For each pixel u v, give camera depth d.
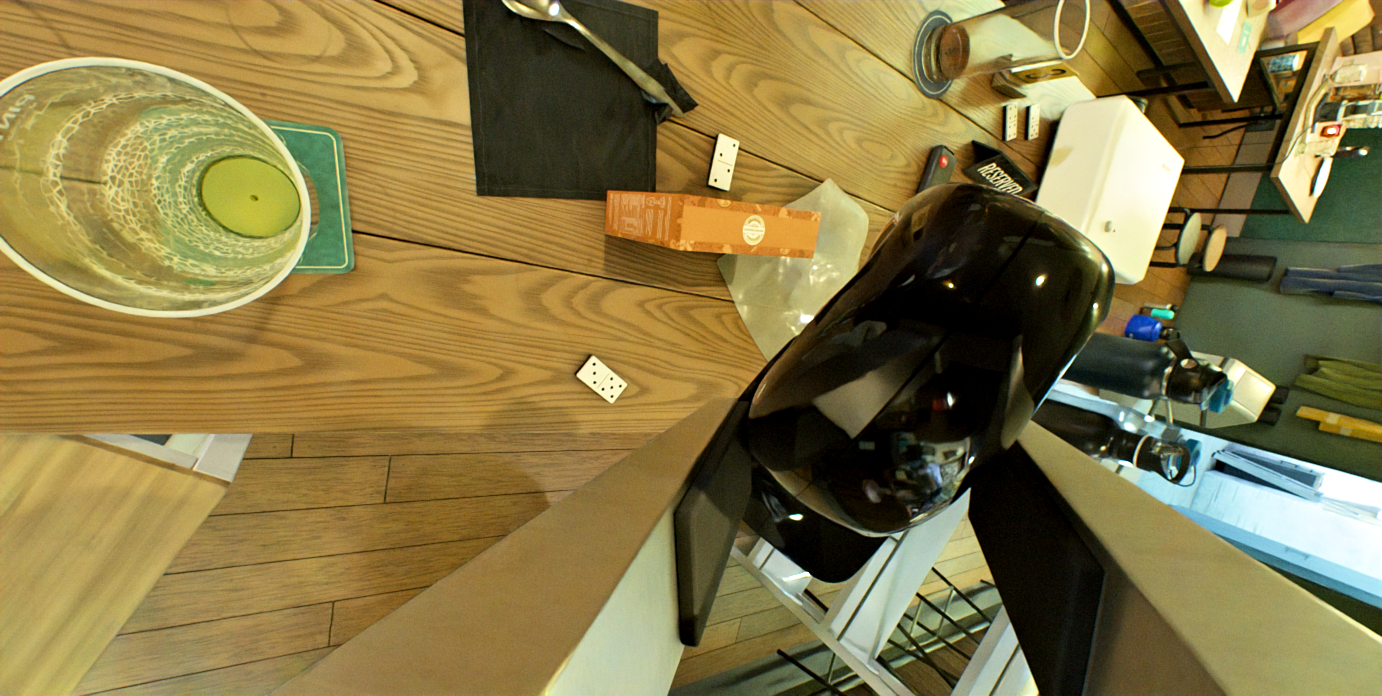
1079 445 0.769
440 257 0.385
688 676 2.180
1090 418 0.767
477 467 1.464
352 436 1.273
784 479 0.057
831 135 0.564
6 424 0.288
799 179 0.555
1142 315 3.941
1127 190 0.782
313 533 1.279
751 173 0.519
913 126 0.632
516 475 1.534
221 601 1.209
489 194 0.392
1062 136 0.776
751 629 2.337
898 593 1.834
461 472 1.443
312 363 0.358
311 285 0.347
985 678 1.371
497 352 0.425
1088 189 0.743
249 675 1.279
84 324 0.295
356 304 0.364
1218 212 3.367
